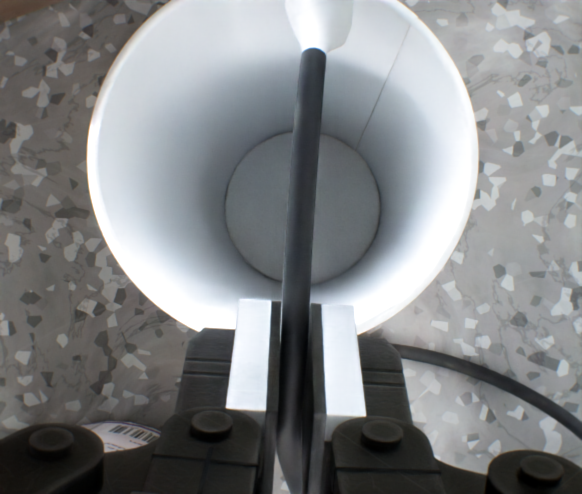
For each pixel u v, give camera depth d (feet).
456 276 1.138
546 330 1.132
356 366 0.508
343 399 0.479
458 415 1.132
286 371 0.561
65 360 1.152
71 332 1.153
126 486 0.432
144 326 1.150
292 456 0.585
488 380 1.114
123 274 1.153
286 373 0.562
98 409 1.149
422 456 0.435
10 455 0.418
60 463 0.415
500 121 1.142
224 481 0.411
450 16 1.149
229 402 0.471
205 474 0.414
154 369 1.148
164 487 0.405
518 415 1.130
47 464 0.414
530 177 1.139
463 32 1.148
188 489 0.405
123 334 1.151
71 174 1.160
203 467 0.419
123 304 1.152
